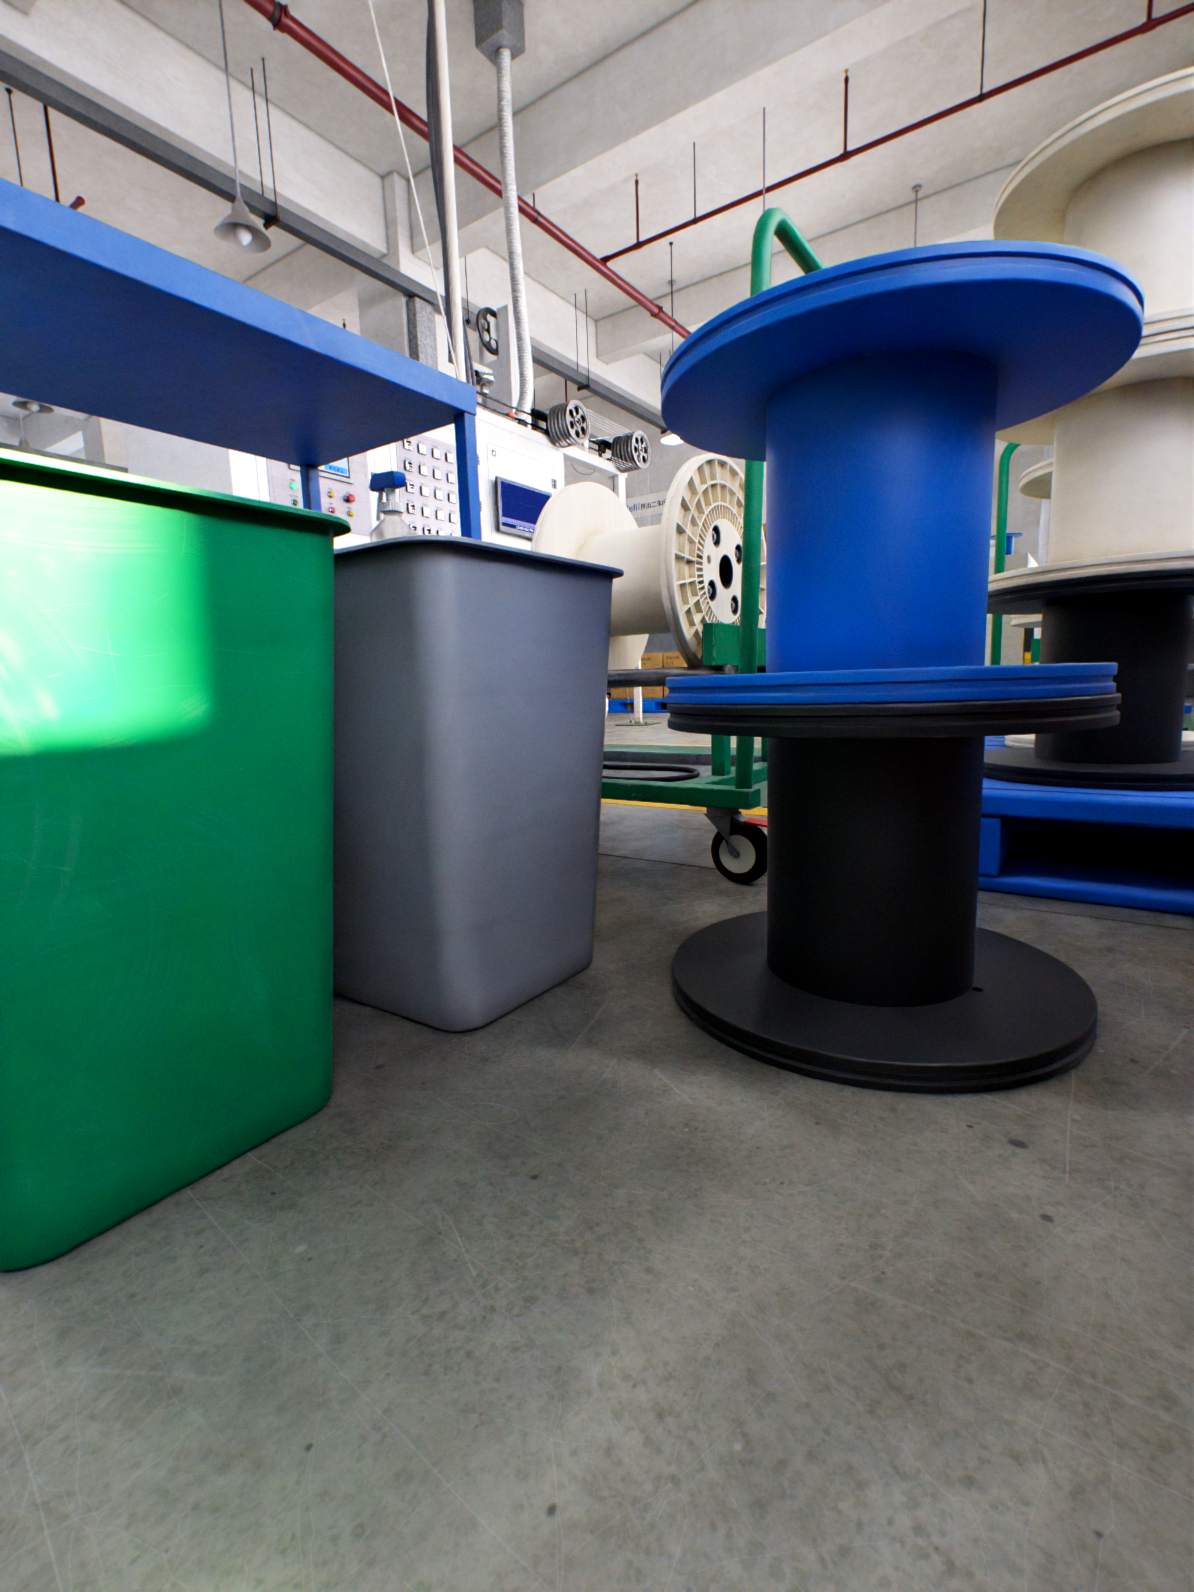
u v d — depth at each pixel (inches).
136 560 16.15
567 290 321.58
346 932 29.18
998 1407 12.63
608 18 190.84
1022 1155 19.19
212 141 202.05
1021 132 235.72
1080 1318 14.31
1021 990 26.84
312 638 19.90
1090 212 41.79
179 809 17.55
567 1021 27.65
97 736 15.93
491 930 26.86
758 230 38.18
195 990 18.40
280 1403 13.10
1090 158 40.03
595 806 31.49
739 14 181.41
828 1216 17.23
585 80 207.09
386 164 241.23
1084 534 43.87
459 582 23.53
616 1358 13.77
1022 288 19.31
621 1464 11.90
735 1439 12.23
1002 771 45.82
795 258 42.65
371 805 26.60
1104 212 41.10
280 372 39.63
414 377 42.61
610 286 319.42
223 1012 19.08
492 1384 13.33
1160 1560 10.40
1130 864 47.30
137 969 17.20
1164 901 37.59
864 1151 19.55
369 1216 17.70
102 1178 17.11
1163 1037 25.07
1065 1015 24.79
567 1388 13.21
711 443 31.12
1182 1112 20.82
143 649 16.48
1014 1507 11.11
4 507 14.15
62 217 28.31
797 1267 15.77
